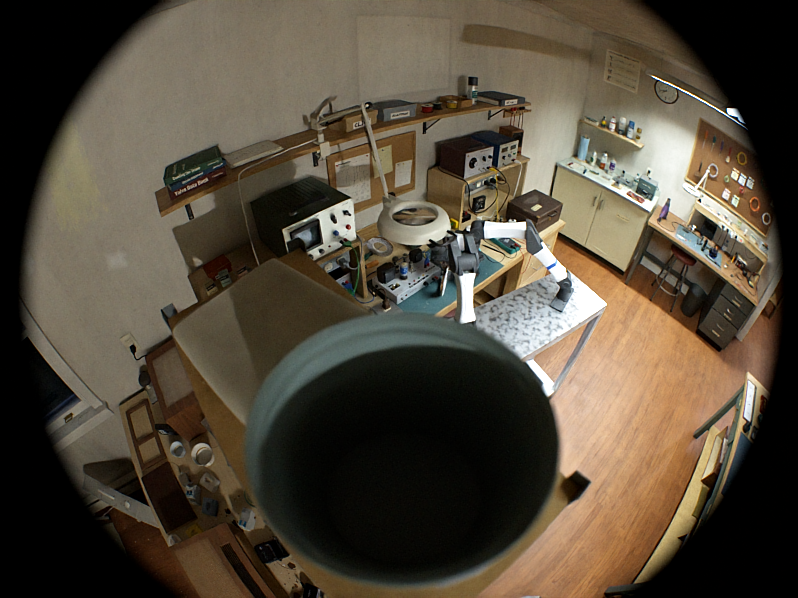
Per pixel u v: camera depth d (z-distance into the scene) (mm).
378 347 364
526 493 250
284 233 1160
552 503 395
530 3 1609
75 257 873
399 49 1392
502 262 1864
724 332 2179
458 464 452
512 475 313
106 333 1121
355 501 411
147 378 1262
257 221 1344
